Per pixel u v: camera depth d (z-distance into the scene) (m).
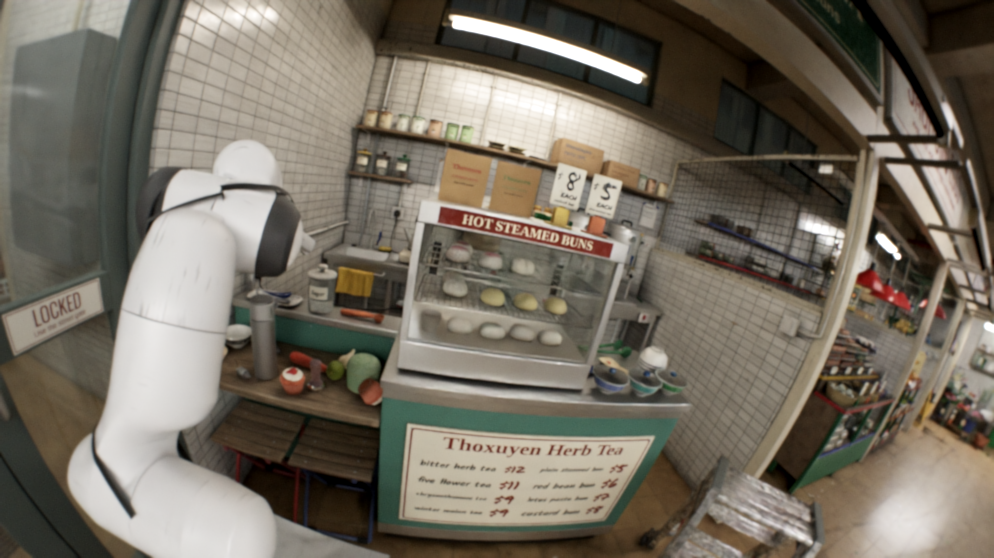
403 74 2.026
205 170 0.732
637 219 2.533
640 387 0.958
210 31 0.535
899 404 1.691
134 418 0.155
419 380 0.846
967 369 2.364
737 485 0.742
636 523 1.351
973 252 1.306
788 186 2.540
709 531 1.274
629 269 2.229
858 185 0.901
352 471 0.943
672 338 2.166
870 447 1.704
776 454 1.731
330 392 0.890
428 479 0.951
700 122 2.348
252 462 1.185
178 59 0.474
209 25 0.521
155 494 0.154
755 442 1.281
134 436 0.161
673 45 2.131
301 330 1.069
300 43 1.010
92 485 0.123
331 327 1.080
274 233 0.316
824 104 0.762
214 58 0.600
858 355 1.657
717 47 2.153
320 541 0.461
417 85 2.063
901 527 0.893
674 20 2.061
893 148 0.807
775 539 0.700
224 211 0.278
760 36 0.640
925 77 0.295
